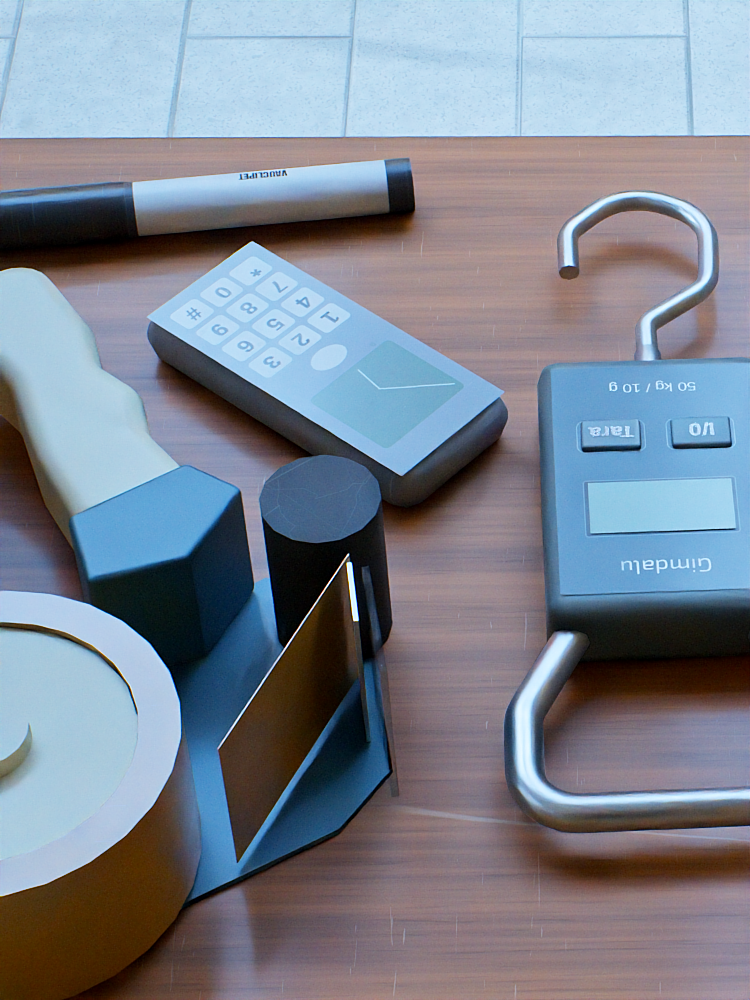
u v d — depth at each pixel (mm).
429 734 796
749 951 752
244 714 735
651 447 837
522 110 1732
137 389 882
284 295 886
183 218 918
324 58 1760
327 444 851
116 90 1734
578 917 757
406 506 846
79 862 701
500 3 1800
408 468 839
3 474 856
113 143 957
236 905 756
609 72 1759
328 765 785
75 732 730
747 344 902
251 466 861
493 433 861
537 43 1775
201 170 950
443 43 1773
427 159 956
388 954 748
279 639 812
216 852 765
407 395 859
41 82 1737
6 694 738
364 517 776
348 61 1758
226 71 1749
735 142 967
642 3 1805
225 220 922
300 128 1715
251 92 1736
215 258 922
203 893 756
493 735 796
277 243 927
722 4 1806
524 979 744
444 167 954
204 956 746
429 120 1724
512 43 1774
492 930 754
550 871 767
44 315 842
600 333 904
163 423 872
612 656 809
